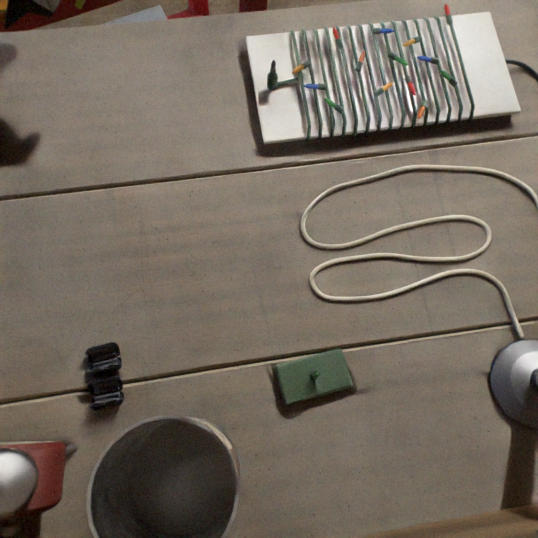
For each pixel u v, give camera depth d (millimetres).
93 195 572
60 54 618
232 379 526
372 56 622
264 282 556
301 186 589
